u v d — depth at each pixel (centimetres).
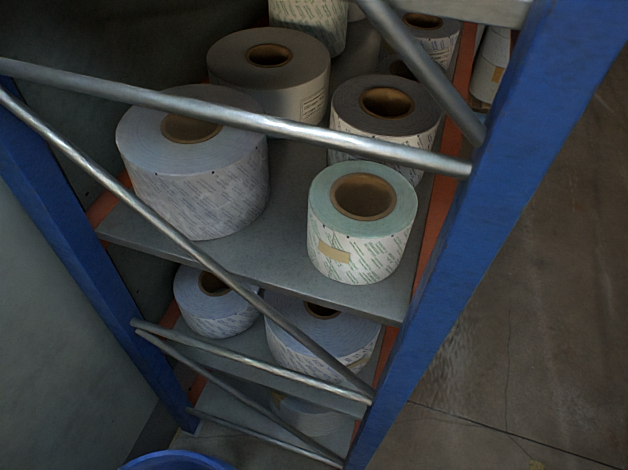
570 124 26.3
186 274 103.1
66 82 39.9
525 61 24.5
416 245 67.4
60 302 70.0
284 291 62.4
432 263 42.3
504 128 27.8
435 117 67.4
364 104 72.1
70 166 64.6
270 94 75.5
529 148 28.3
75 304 73.8
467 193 32.7
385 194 60.6
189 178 56.6
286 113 79.2
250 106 66.2
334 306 61.1
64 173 63.9
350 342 87.7
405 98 70.9
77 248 64.1
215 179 58.0
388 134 64.3
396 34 27.4
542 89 25.3
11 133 48.6
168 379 109.1
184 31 84.5
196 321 98.2
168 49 80.9
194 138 69.4
